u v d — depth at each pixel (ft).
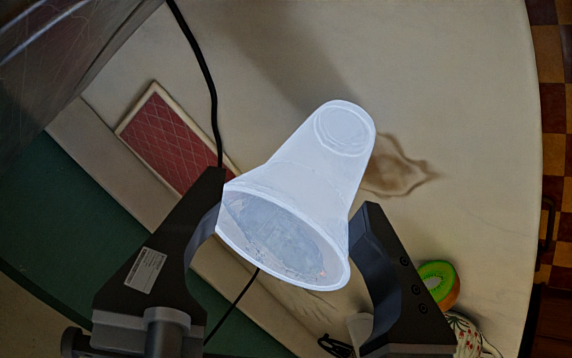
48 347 1.351
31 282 1.271
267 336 2.538
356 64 0.608
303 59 0.658
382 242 0.524
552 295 4.630
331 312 2.062
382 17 0.488
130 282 0.361
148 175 1.576
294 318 2.600
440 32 0.457
